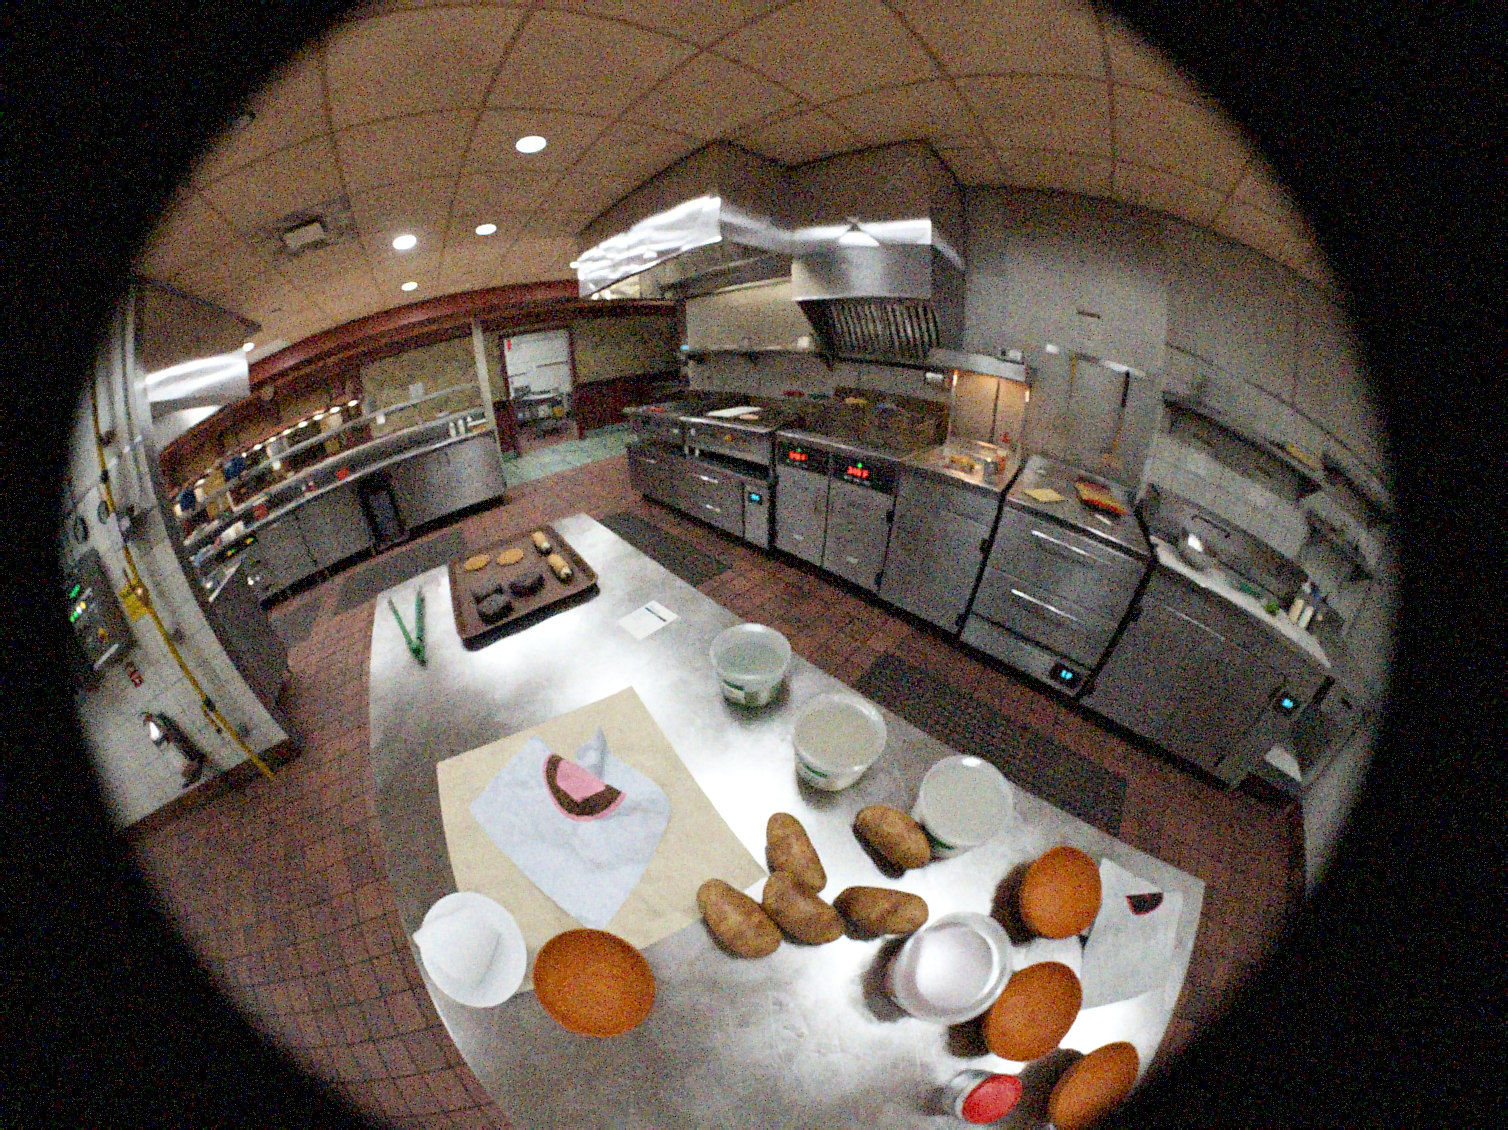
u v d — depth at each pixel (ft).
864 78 1.840
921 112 2.267
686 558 8.994
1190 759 2.330
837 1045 0.486
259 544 6.036
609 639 2.280
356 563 9.443
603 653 2.172
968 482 4.704
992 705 4.825
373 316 7.767
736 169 4.206
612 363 21.475
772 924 0.853
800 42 1.352
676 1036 0.545
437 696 1.776
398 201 2.803
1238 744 1.574
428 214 3.736
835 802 1.349
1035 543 4.113
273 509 7.176
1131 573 3.082
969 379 6.112
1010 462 5.767
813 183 4.645
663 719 1.766
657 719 1.766
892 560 6.236
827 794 1.386
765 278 8.365
